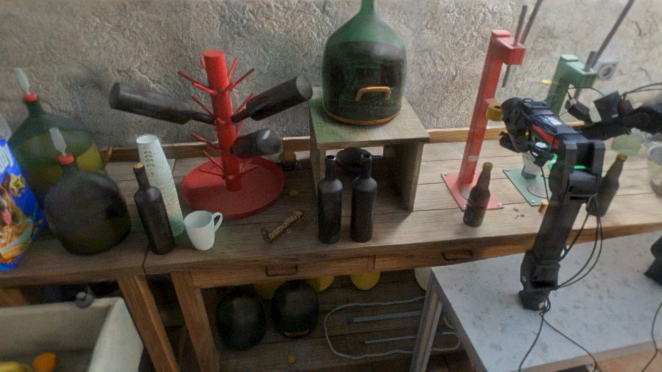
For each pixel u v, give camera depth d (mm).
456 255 1443
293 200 1487
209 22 1444
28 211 1292
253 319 1717
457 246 1358
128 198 1487
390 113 1298
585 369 1626
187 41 1471
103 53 1462
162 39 1464
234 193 1497
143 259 1255
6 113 1537
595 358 1020
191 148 1678
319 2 1452
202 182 1557
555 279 1056
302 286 1786
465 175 1537
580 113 1153
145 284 1392
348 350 1803
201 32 1459
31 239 1303
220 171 1615
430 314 1271
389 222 1397
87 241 1208
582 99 1823
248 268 1352
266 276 1385
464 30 1574
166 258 1257
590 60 1240
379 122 1296
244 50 1518
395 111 1315
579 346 1005
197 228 1217
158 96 1185
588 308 1098
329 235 1283
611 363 1918
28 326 1189
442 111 1774
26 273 1205
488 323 1058
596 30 1642
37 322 1184
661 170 1465
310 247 1300
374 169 1649
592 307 1100
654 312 1090
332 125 1307
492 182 1586
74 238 1193
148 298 1412
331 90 1267
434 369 1887
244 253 1277
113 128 1626
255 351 1795
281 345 1819
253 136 1156
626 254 1257
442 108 1765
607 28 1640
